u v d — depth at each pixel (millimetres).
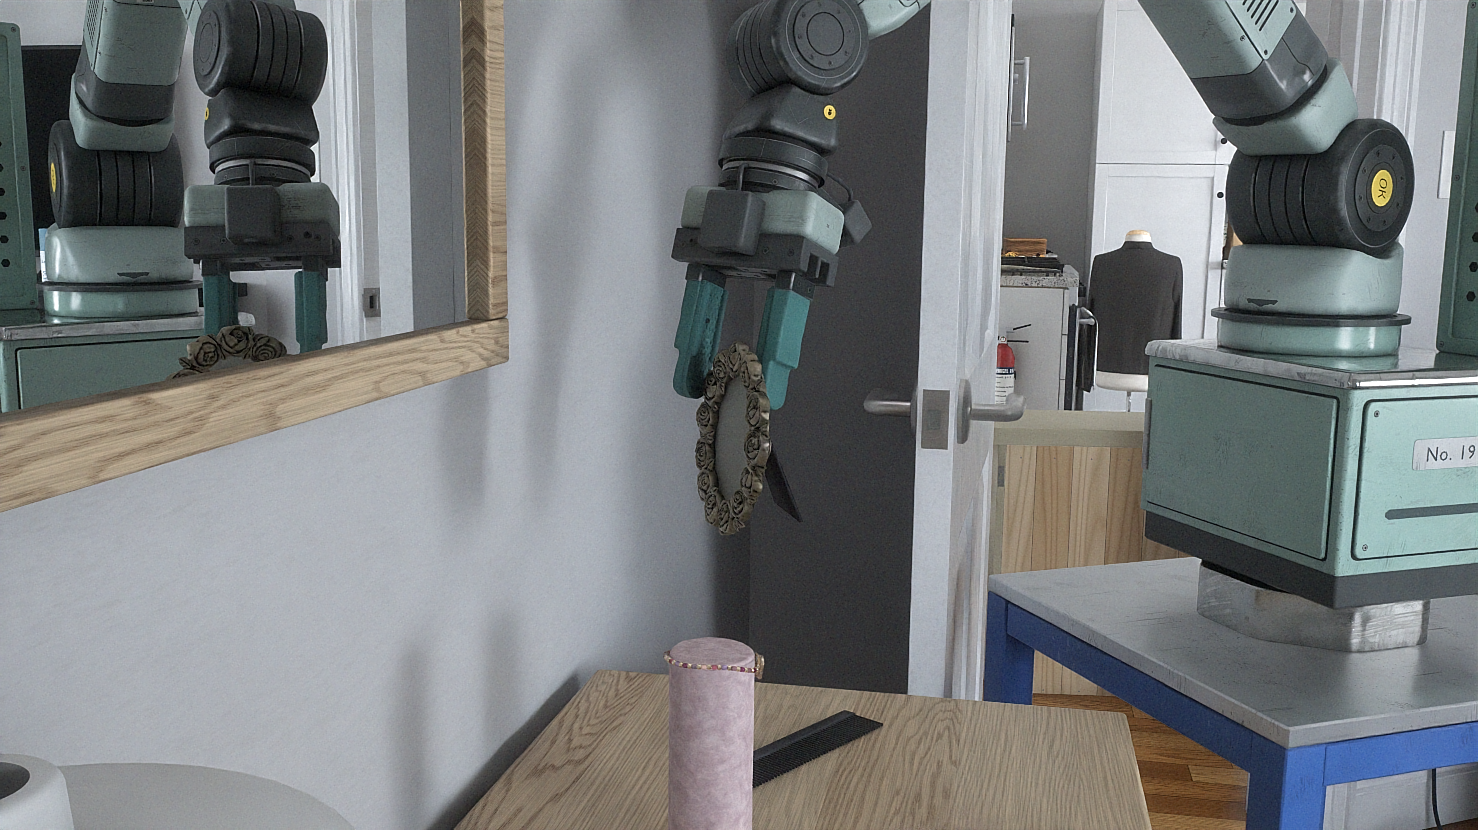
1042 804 877
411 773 823
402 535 796
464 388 877
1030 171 7091
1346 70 2255
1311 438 1057
